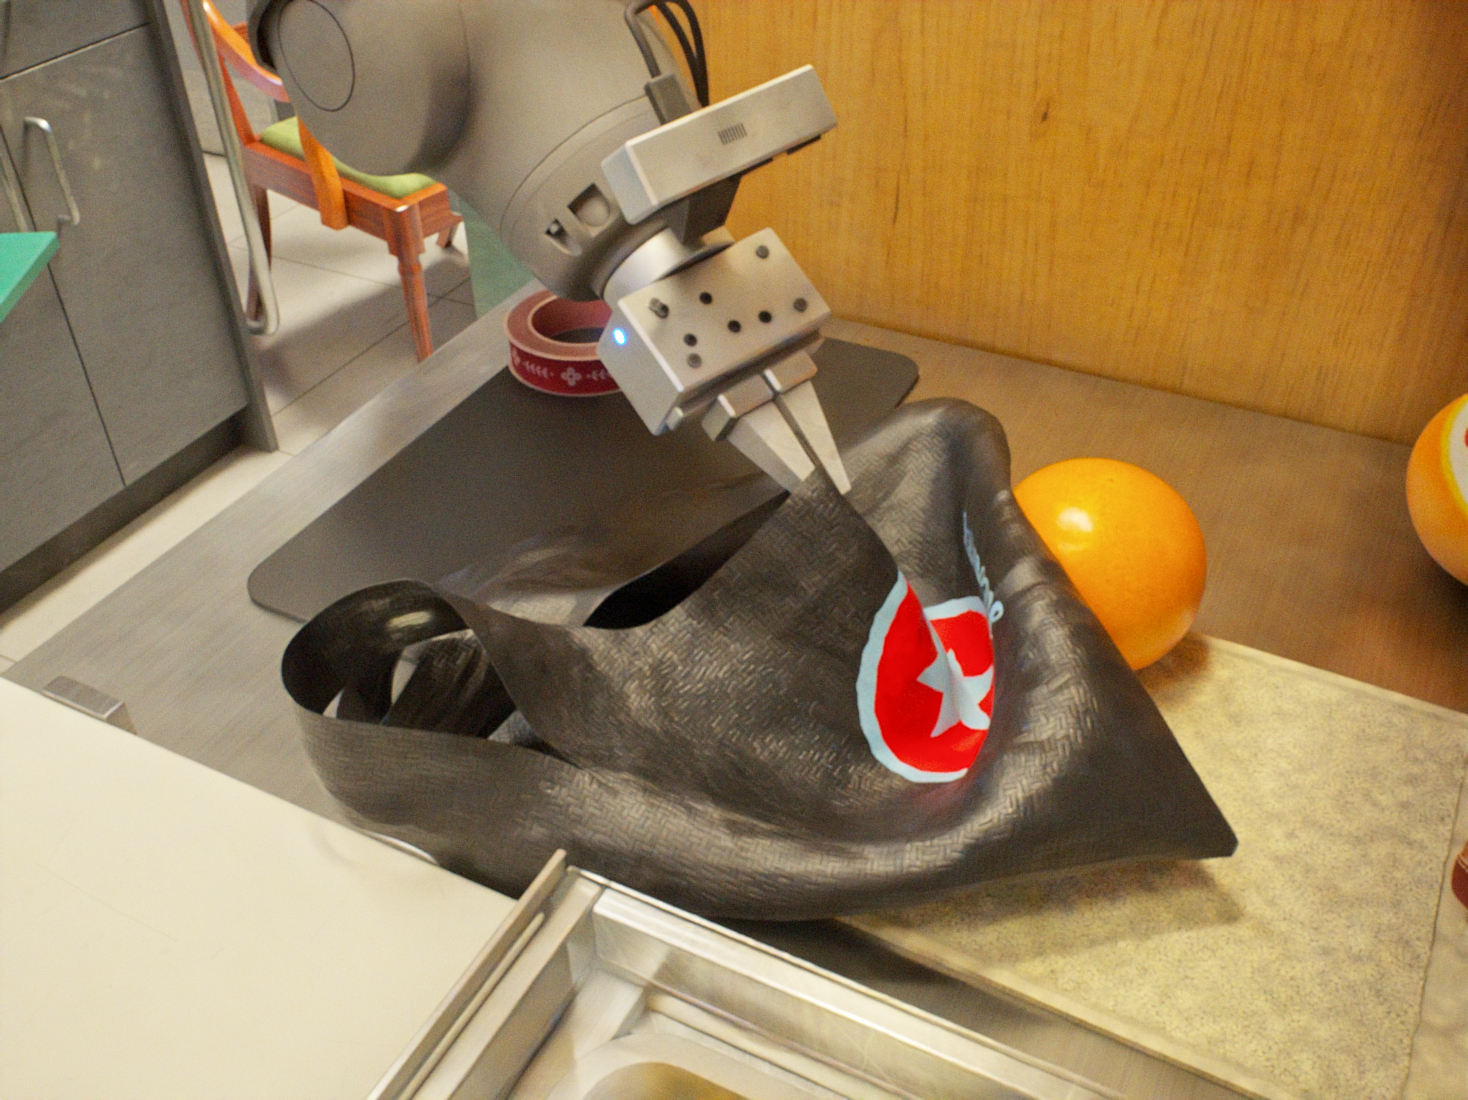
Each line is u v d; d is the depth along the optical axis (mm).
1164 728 527
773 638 585
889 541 700
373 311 2867
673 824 520
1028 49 783
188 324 2217
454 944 514
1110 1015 504
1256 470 784
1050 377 869
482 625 544
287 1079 472
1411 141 719
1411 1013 502
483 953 482
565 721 552
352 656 562
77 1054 480
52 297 1977
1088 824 500
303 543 738
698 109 581
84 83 1931
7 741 602
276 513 767
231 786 579
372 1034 485
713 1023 519
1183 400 845
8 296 900
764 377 579
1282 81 731
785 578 576
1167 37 745
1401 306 767
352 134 558
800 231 919
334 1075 472
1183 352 842
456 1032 486
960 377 870
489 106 552
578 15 553
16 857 550
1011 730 517
